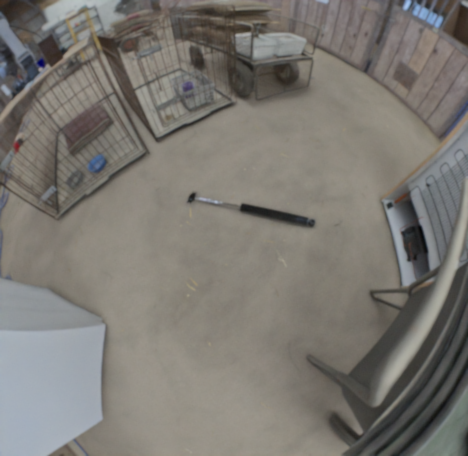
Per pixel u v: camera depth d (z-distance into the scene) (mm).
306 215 931
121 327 769
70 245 891
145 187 990
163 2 2527
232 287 831
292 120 1144
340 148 1074
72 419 327
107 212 949
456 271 314
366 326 760
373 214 934
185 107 1177
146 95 1265
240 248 884
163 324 780
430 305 133
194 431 609
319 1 930
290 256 870
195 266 860
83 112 1149
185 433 602
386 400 218
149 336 761
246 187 979
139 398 657
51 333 389
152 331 769
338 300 805
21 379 183
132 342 749
